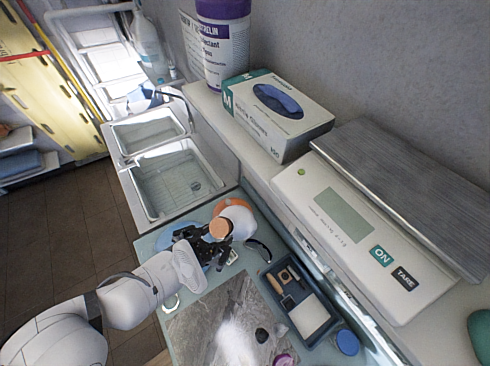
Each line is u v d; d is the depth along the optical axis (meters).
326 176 0.336
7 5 1.412
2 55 1.540
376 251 0.270
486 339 0.235
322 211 0.313
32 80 1.701
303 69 0.491
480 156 0.298
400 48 0.320
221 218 0.503
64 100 1.889
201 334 0.799
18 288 1.705
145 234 1.084
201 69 0.995
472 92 0.277
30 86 1.718
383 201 0.284
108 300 0.284
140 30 1.188
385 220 0.287
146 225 1.086
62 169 2.381
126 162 1.366
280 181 0.351
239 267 0.948
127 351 1.471
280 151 0.386
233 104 0.464
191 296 0.876
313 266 0.866
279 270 0.937
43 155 2.139
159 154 1.449
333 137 0.359
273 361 0.729
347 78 0.409
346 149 0.342
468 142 0.301
